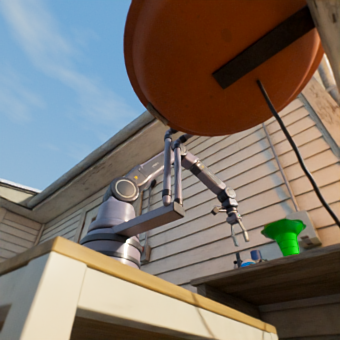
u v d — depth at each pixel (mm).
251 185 1532
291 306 1049
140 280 284
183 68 445
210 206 1664
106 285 246
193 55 427
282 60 432
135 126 2278
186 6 381
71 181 2918
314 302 1003
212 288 901
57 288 204
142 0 415
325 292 942
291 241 812
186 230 1695
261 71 447
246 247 1328
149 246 1846
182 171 2100
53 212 3431
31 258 231
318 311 986
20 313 189
